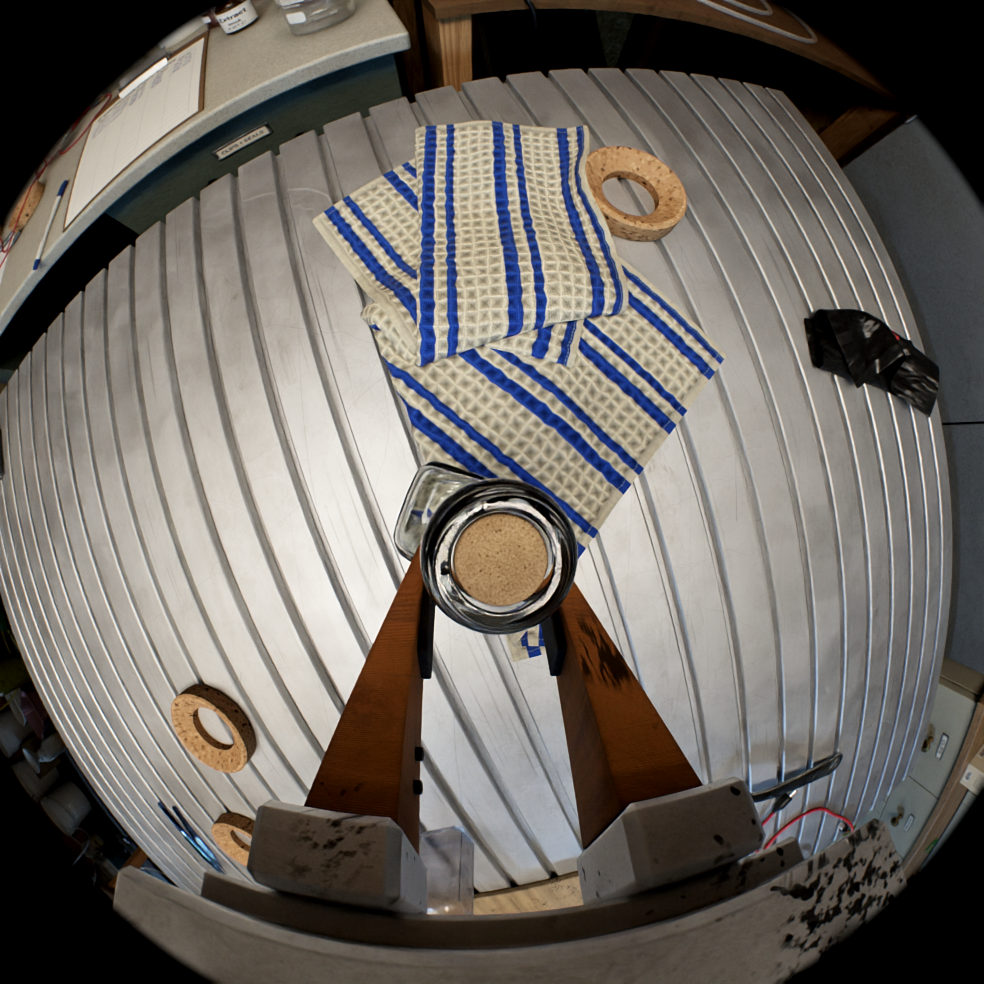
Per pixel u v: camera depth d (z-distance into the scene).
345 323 0.275
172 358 0.278
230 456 0.279
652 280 0.280
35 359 0.256
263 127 0.294
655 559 0.295
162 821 0.307
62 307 0.486
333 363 0.277
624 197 0.274
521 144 0.263
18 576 0.273
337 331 0.275
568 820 0.313
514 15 0.466
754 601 0.301
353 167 0.264
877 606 0.310
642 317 0.280
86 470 0.272
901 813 0.424
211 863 0.292
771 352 0.287
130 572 0.281
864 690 0.324
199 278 0.269
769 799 0.323
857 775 0.333
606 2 0.210
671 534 0.294
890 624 0.317
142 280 0.261
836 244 0.281
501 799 0.307
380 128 0.261
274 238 0.267
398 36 0.220
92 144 0.195
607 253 0.264
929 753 0.392
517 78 0.260
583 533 0.282
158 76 0.191
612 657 0.067
